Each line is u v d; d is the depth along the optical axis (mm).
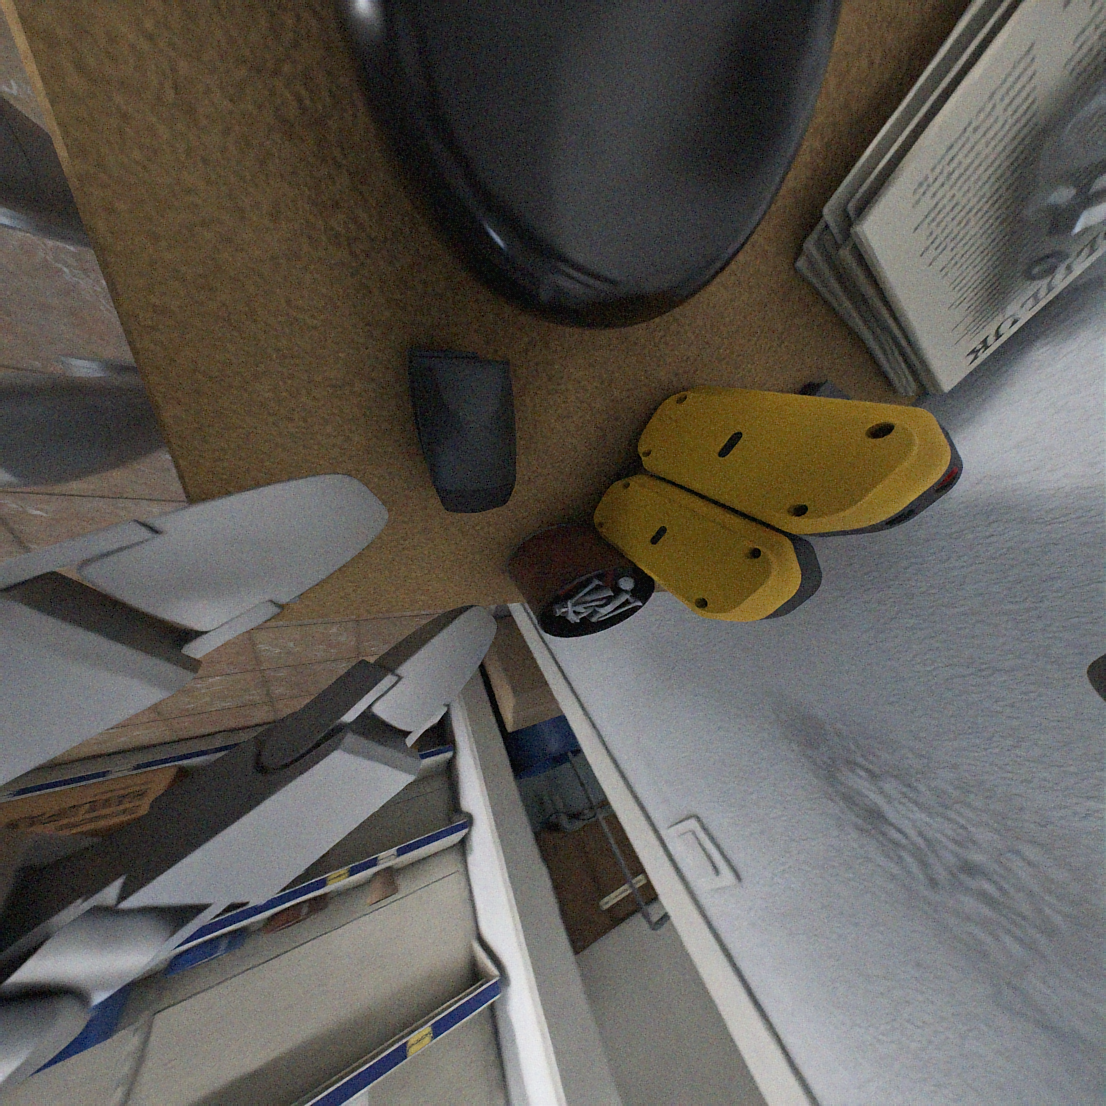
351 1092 851
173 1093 937
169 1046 994
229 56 81
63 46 73
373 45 59
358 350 129
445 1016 984
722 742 457
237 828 55
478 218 78
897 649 309
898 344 205
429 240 115
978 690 268
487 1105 1032
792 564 131
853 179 135
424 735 2010
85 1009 52
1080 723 229
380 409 145
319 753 62
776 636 400
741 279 163
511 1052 1052
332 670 1514
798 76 78
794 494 126
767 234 153
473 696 1697
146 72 78
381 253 113
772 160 88
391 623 1437
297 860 63
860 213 143
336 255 109
